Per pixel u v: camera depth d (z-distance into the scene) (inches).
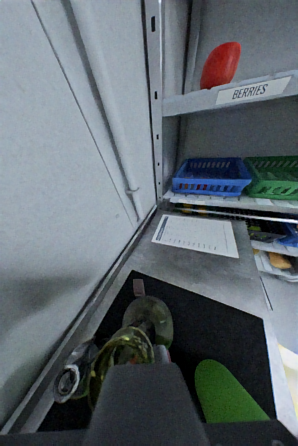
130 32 7.81
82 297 10.83
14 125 4.35
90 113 6.83
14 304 5.95
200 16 14.71
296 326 28.62
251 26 14.77
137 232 17.64
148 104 12.10
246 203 17.85
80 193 7.67
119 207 12.40
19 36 3.93
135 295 11.97
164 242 17.37
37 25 4.21
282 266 32.65
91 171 7.98
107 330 10.39
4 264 5.17
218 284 12.35
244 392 5.82
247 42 15.68
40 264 6.58
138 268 14.75
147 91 11.33
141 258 15.82
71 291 9.34
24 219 5.38
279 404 7.02
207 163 28.18
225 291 11.80
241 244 15.77
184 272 13.72
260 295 11.23
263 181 15.88
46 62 4.66
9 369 6.60
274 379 7.68
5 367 6.37
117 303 11.91
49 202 6.14
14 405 7.49
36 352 7.91
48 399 8.05
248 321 9.83
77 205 7.71
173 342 9.38
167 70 13.80
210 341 9.20
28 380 7.94
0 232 4.78
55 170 5.99
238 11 14.30
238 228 18.00
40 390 7.88
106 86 6.12
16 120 4.37
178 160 30.49
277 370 7.93
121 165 10.78
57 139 5.70
